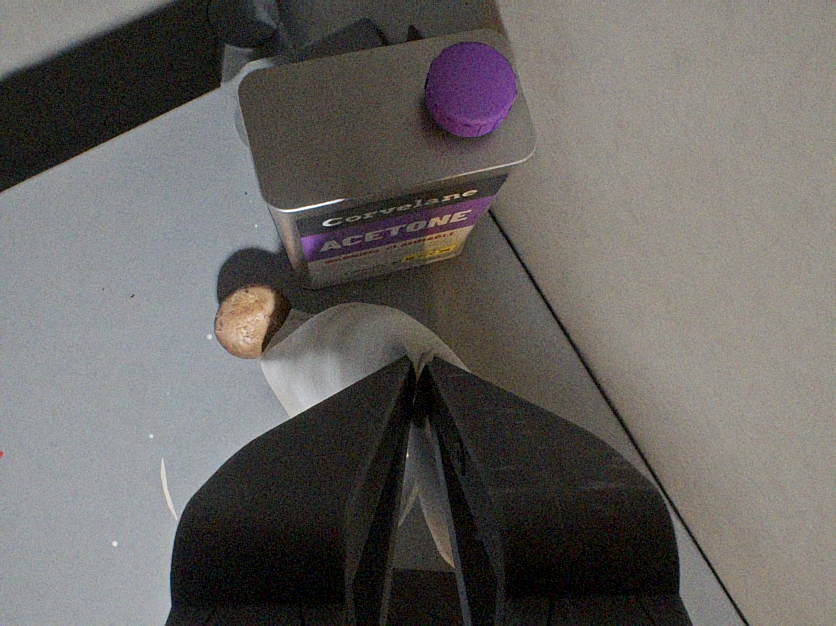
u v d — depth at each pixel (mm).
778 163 204
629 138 266
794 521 309
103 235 409
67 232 407
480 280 433
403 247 366
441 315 427
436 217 319
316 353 262
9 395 390
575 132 300
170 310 408
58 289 402
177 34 640
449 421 105
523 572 69
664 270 294
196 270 413
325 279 399
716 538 402
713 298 272
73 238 407
